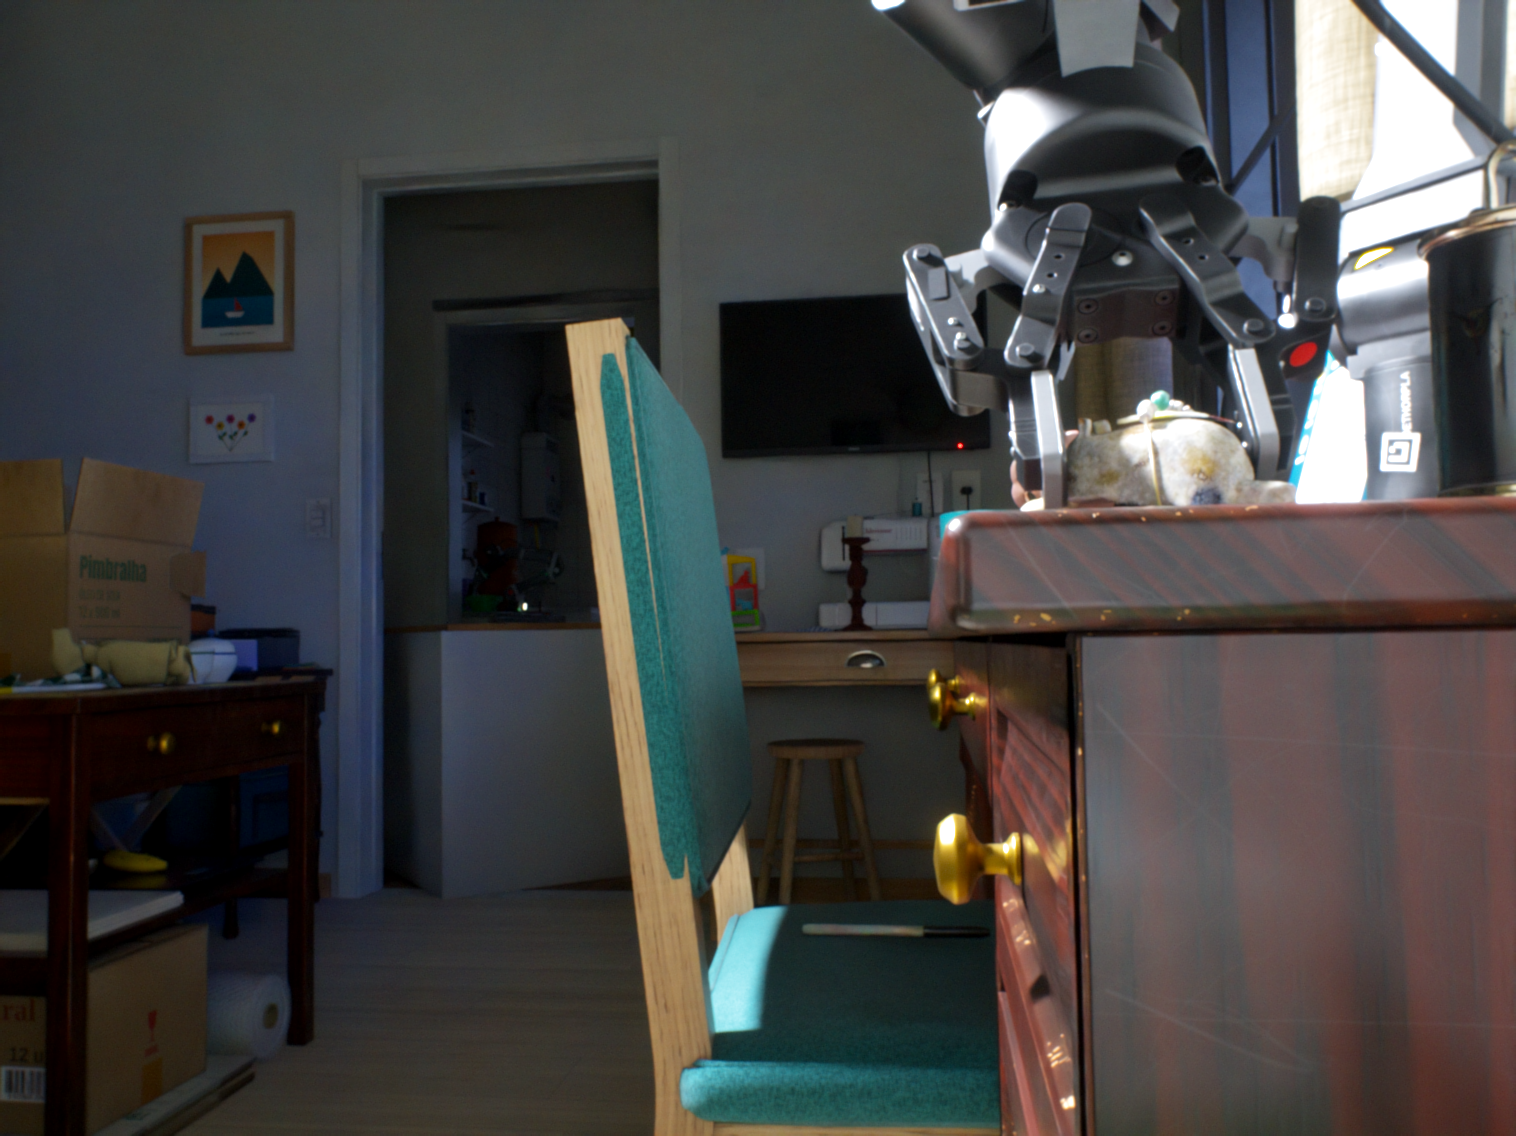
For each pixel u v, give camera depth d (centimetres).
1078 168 41.1
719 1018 79.5
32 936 170.4
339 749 361.3
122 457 376.9
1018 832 50.1
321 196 373.0
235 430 370.2
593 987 261.7
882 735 342.0
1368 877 27.9
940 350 40.4
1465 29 60.2
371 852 367.2
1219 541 27.6
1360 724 28.1
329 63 375.0
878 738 342.1
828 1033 75.2
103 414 378.6
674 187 357.2
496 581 692.1
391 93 371.8
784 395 341.1
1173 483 33.8
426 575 540.1
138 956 186.1
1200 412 276.6
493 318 541.1
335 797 362.0
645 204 536.2
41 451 380.6
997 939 65.6
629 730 75.1
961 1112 71.4
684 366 355.2
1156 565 27.7
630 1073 209.1
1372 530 27.1
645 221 535.8
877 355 338.2
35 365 382.5
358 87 373.3
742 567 348.9
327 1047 225.3
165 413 375.8
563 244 540.1
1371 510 27.3
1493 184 40.4
